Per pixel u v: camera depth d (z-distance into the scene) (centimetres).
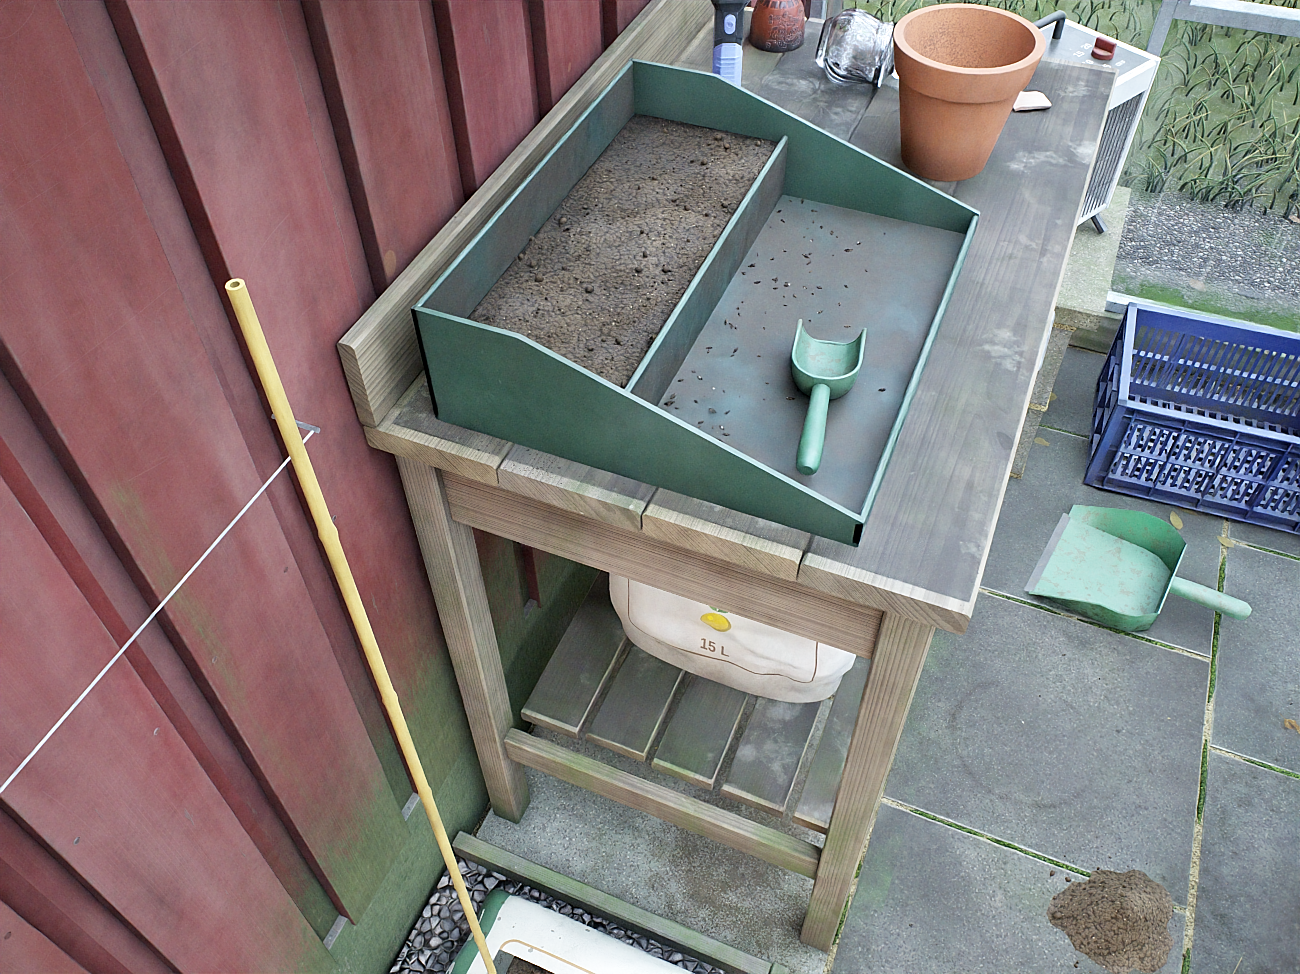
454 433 98.5
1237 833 159.9
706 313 105.9
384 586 113.7
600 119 113.8
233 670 92.6
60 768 76.4
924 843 159.9
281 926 114.0
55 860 81.5
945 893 155.0
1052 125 131.0
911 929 151.7
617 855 159.7
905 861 158.2
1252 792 164.1
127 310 70.1
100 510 73.7
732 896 155.3
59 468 71.1
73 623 73.5
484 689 134.2
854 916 153.1
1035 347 104.4
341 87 84.0
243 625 92.1
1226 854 157.8
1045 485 205.9
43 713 73.3
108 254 67.3
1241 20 177.3
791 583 95.4
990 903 153.9
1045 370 187.6
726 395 100.2
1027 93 134.2
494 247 99.8
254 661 95.2
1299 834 159.6
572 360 94.6
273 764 103.2
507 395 93.0
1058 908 152.8
